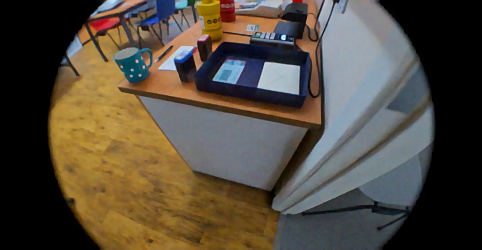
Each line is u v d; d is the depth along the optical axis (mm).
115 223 899
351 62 332
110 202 979
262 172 795
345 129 263
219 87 442
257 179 904
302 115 415
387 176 642
